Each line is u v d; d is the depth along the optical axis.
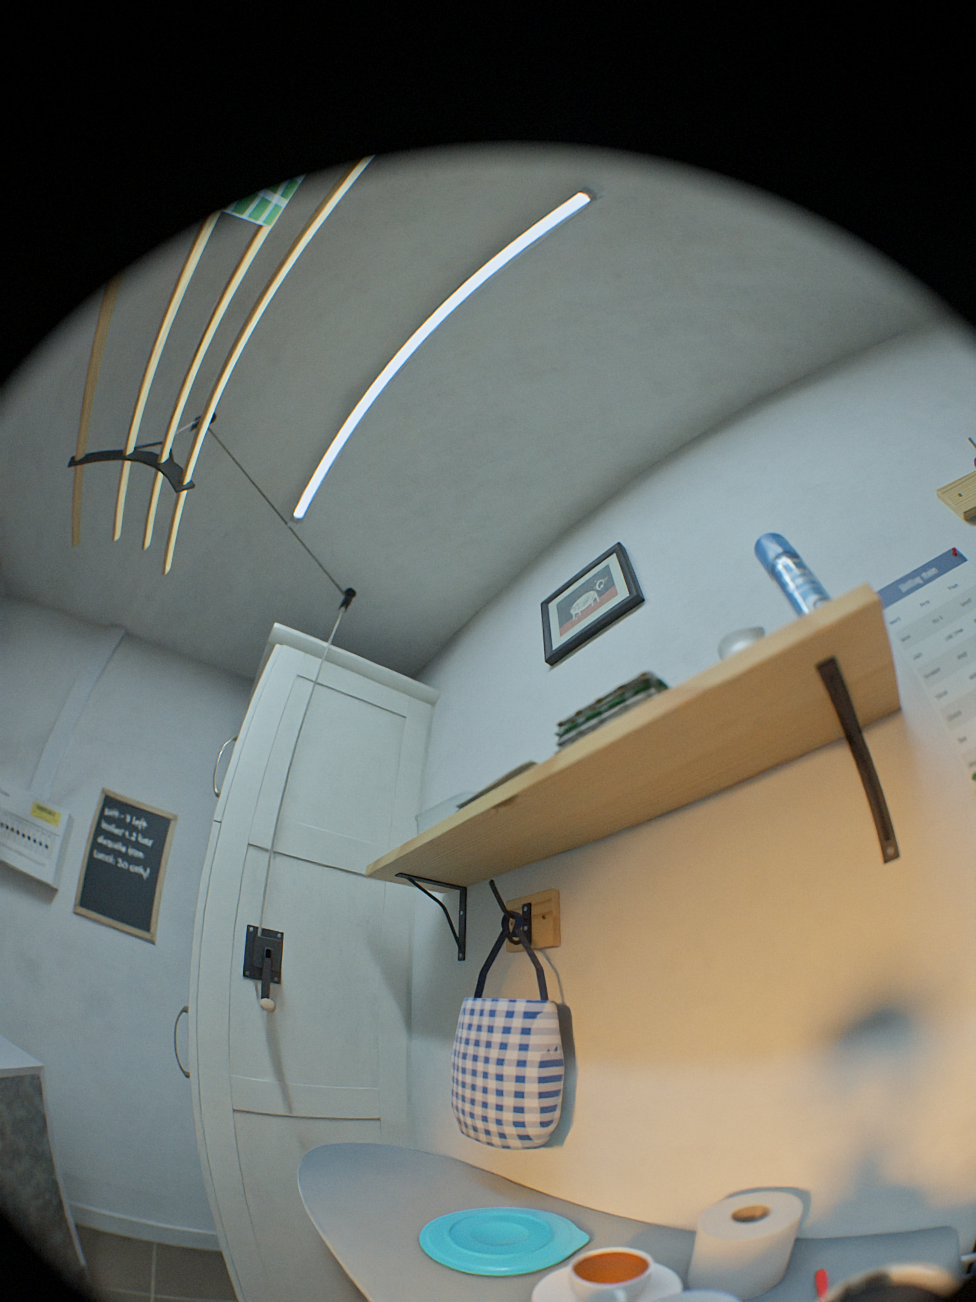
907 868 0.299
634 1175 0.403
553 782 0.505
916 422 0.224
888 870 0.318
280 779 0.951
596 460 0.830
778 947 0.402
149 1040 0.823
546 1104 0.482
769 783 0.470
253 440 0.646
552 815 0.588
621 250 0.229
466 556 1.135
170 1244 0.381
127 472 0.398
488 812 0.579
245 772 0.886
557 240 0.222
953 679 0.269
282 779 0.954
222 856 0.789
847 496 0.391
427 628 1.399
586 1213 0.396
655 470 0.808
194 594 1.083
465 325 0.460
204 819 1.258
